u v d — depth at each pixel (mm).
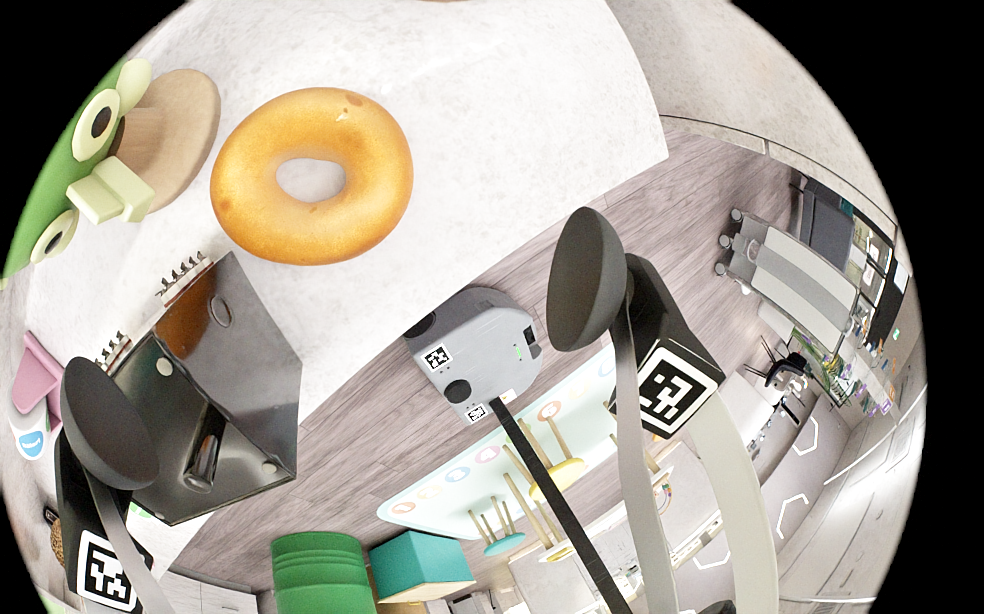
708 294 1252
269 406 128
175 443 87
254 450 107
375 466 1142
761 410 2140
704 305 1304
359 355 211
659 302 54
